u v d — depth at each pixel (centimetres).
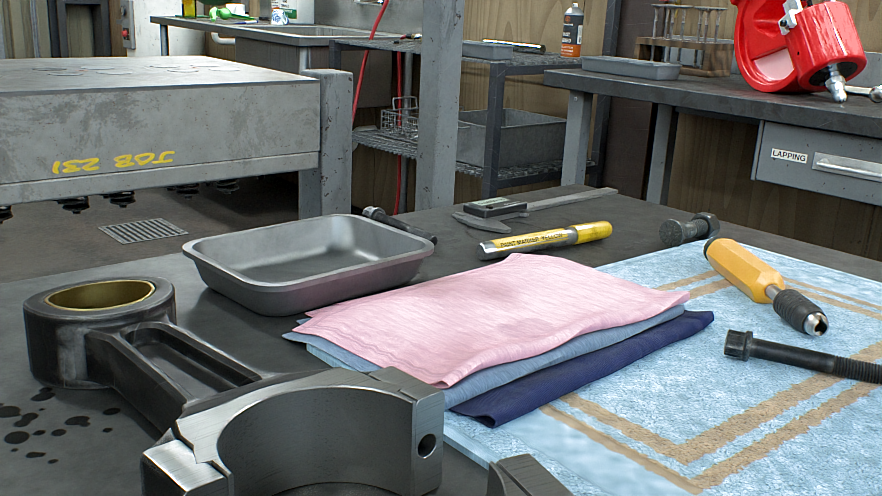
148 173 97.6
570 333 49.2
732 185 269.8
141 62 119.1
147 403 39.8
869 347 54.3
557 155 299.1
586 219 83.4
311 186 133.3
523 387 44.8
